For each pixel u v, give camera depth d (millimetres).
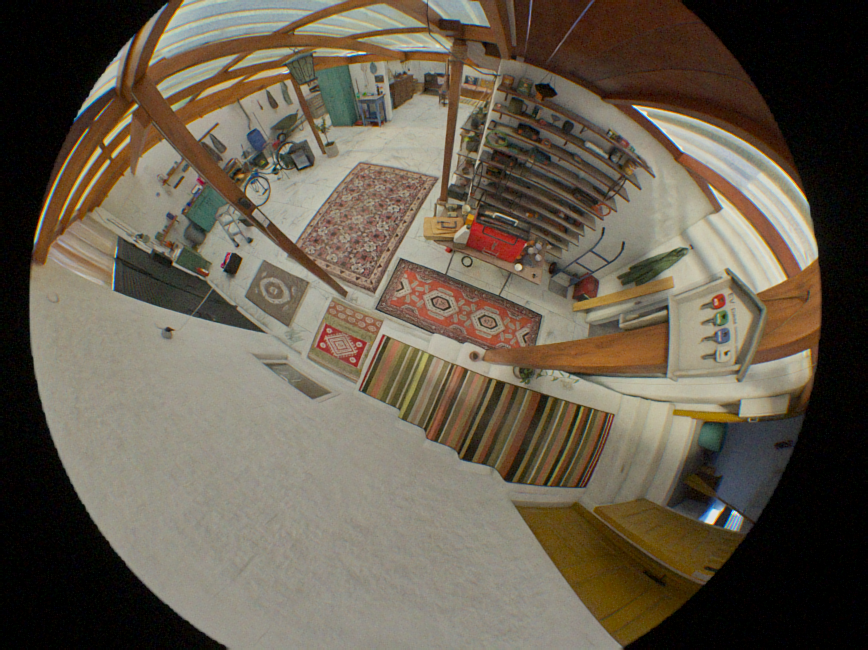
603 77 323
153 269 1007
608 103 553
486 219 1457
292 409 976
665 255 1056
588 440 945
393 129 3562
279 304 2416
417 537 420
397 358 1906
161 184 1304
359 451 909
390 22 491
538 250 1773
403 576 231
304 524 308
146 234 1377
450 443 1300
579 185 1190
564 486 853
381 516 486
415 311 2399
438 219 1792
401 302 2428
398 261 2579
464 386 1426
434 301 2433
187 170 1768
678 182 590
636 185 838
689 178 476
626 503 449
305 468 573
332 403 1383
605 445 921
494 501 753
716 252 461
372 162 3181
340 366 2080
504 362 1045
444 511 612
